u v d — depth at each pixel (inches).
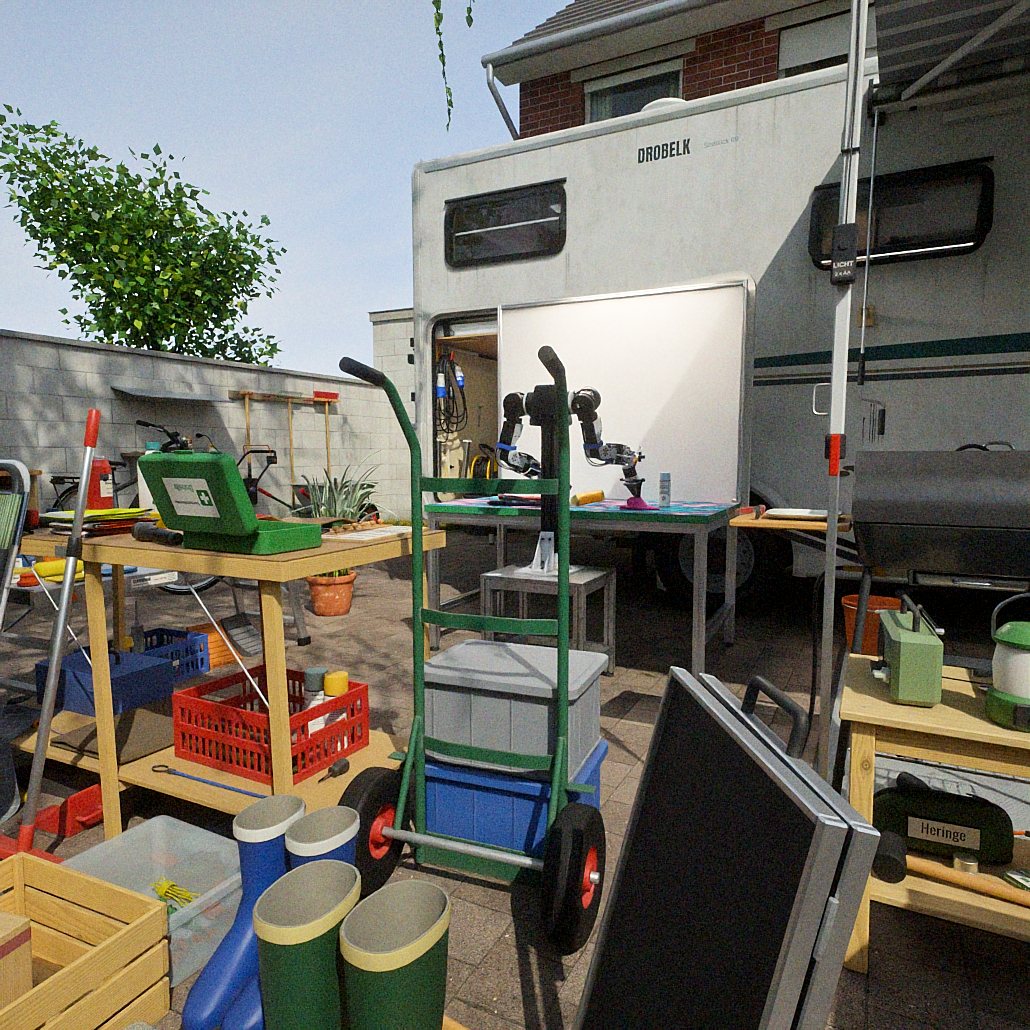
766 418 152.87
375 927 39.17
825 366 146.90
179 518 60.23
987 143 132.04
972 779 85.11
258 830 51.03
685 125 155.46
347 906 38.79
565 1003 50.79
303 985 37.14
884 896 52.91
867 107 136.53
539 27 350.31
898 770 87.29
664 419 145.56
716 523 123.24
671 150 157.17
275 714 59.04
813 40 270.68
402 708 108.07
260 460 295.56
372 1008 35.09
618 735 97.65
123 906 50.99
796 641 145.82
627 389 148.44
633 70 301.47
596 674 67.53
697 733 33.86
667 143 157.44
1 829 74.66
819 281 146.12
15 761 90.77
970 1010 50.72
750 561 163.68
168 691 91.12
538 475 129.21
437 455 195.44
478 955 55.49
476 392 219.55
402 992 35.26
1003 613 171.54
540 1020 49.36
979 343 134.89
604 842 59.96
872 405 143.66
